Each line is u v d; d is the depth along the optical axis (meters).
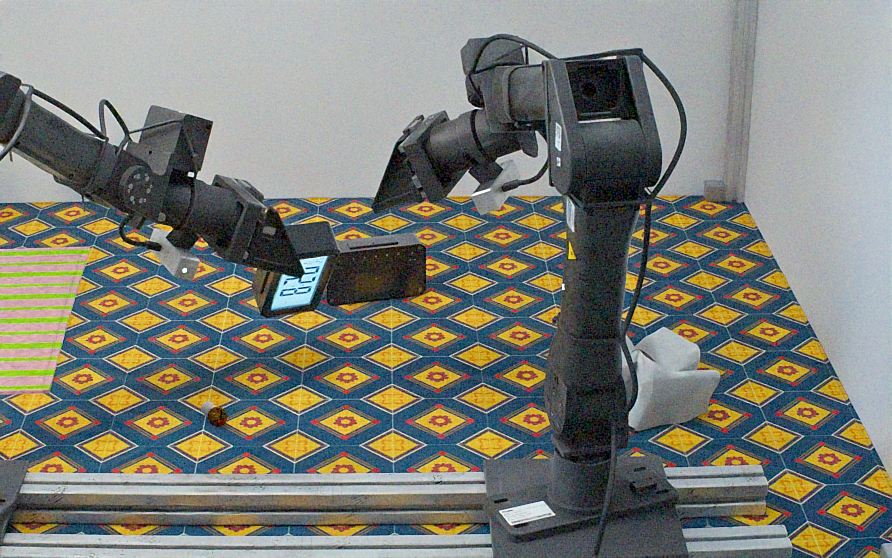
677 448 1.781
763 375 1.939
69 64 2.364
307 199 2.463
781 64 2.197
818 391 1.900
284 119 2.414
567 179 1.396
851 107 1.856
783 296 2.148
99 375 1.933
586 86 1.491
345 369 1.954
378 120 2.420
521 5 2.352
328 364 1.965
